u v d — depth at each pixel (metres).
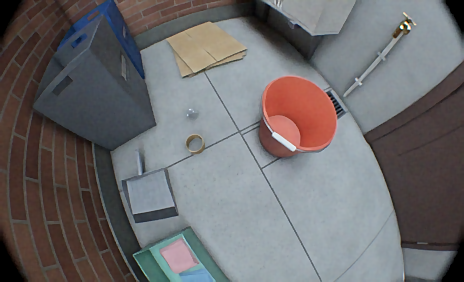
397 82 0.390
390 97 0.463
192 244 0.458
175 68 0.849
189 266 0.477
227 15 1.031
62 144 0.331
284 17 0.854
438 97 0.185
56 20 0.238
